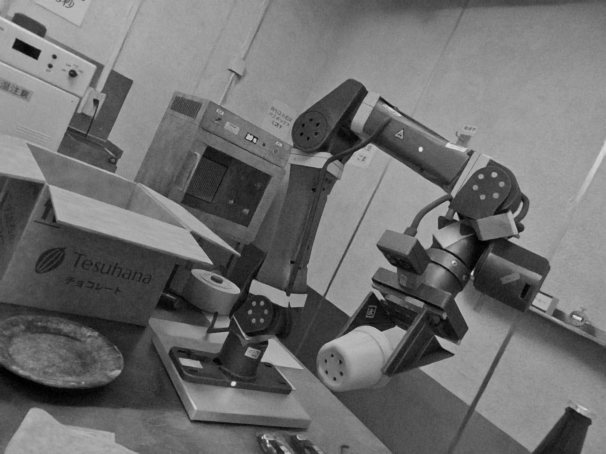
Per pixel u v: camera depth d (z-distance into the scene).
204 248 2.909
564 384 1.482
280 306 0.636
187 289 0.952
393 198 2.224
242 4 2.559
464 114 2.077
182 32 2.427
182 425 0.543
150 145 2.478
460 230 0.545
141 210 0.906
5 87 1.645
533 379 1.550
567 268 1.580
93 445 0.436
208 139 2.147
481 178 0.527
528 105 1.867
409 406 1.838
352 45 2.824
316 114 0.648
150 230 0.650
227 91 2.669
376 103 0.622
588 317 1.491
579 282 1.540
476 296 1.780
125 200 0.966
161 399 0.574
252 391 0.666
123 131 2.416
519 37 1.995
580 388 1.448
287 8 2.716
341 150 0.675
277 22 2.708
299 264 0.622
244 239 2.436
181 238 0.688
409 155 0.588
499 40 2.064
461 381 1.721
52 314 0.652
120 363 0.577
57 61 1.711
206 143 2.148
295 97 2.937
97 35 2.212
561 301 1.562
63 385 0.485
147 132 2.487
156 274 0.734
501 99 1.965
